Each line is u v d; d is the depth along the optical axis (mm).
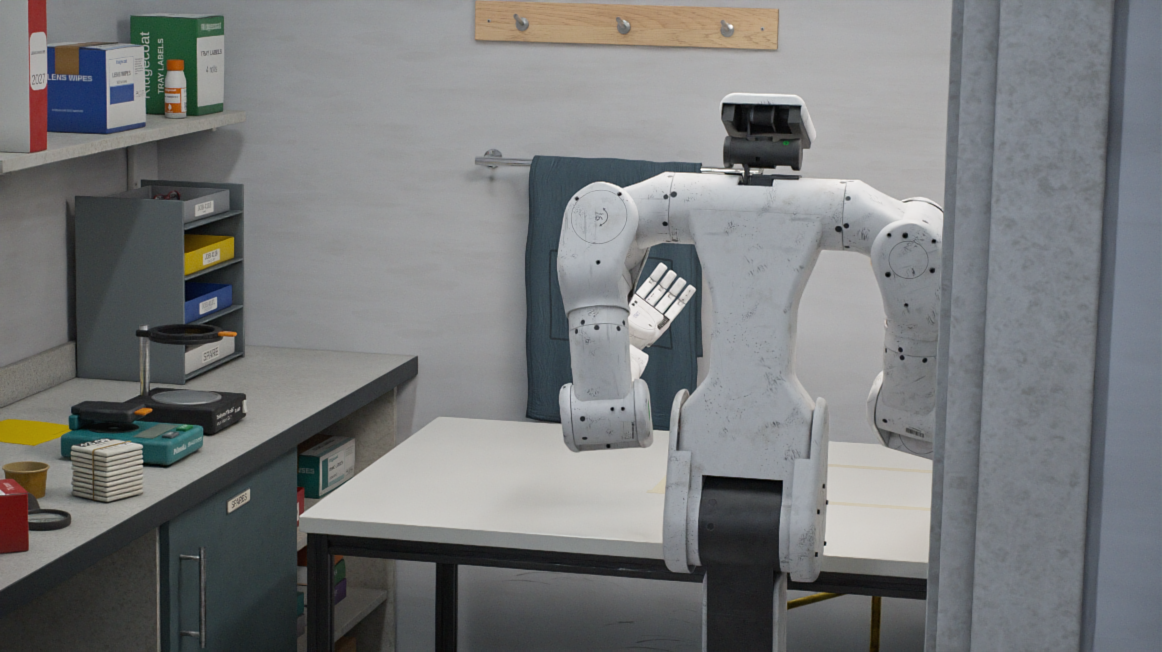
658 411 5003
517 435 4710
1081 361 1610
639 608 5157
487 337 5145
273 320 5252
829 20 4874
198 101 4975
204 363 4944
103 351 4851
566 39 4992
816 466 3507
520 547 3986
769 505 3526
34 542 3621
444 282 5148
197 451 4242
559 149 5045
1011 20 1587
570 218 3550
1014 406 1625
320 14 5122
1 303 4592
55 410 4560
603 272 3523
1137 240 1605
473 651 5261
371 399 4893
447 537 4010
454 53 5067
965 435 1652
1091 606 1649
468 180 5102
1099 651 1653
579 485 4311
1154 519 1631
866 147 4896
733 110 3555
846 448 4648
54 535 3663
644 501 4203
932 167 4871
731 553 3542
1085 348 1608
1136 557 1637
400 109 5113
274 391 4775
